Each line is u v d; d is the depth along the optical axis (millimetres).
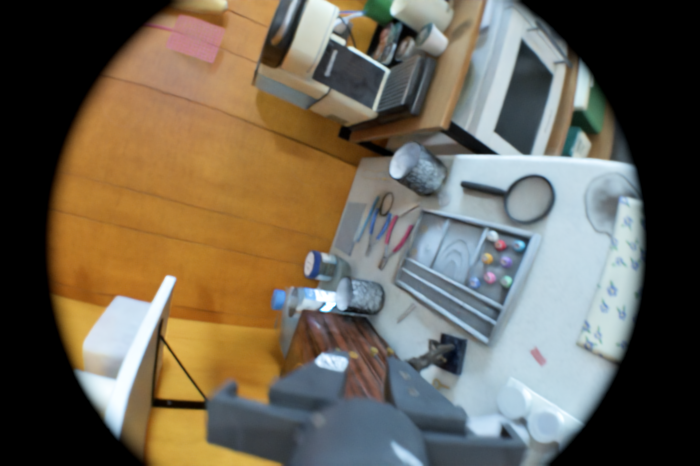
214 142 637
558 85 537
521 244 303
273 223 755
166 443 375
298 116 698
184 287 707
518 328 295
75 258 571
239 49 594
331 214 818
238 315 793
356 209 731
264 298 810
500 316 307
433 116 432
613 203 229
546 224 292
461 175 428
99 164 544
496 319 318
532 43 472
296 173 741
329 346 409
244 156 675
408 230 505
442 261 416
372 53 694
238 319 796
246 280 772
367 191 702
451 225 418
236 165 674
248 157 680
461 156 439
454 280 389
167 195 628
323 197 792
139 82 530
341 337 447
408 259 481
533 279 293
